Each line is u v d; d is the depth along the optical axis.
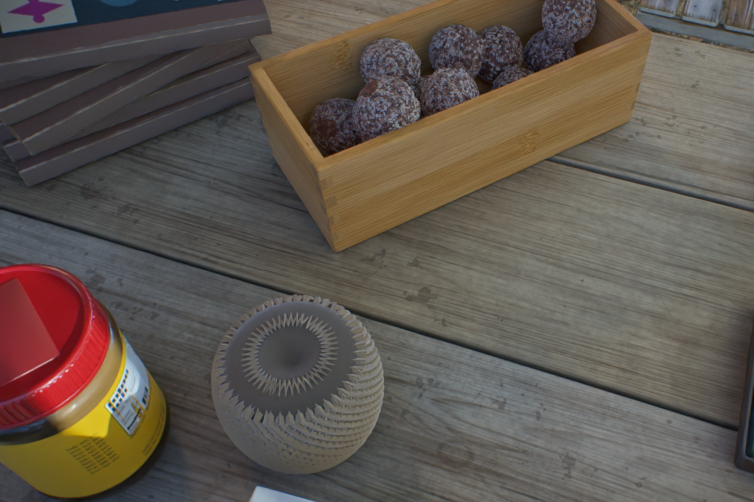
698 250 0.502
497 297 0.477
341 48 0.496
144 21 0.461
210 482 0.406
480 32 0.548
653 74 0.599
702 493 0.409
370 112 0.444
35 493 0.400
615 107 0.543
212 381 0.372
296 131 0.445
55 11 0.451
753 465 0.406
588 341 0.461
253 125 0.556
